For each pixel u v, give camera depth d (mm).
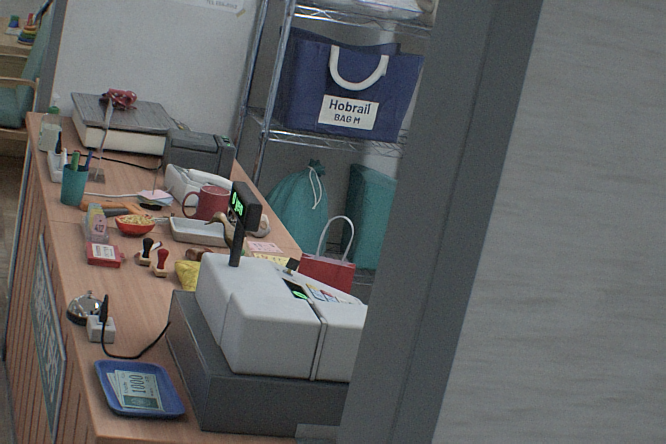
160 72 4232
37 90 4613
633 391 1068
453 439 1032
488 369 1019
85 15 4100
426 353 995
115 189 3502
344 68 4097
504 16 923
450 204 960
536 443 1057
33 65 6260
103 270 2882
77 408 2607
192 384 2319
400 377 1002
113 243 3072
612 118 978
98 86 4189
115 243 3076
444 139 976
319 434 2289
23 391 3675
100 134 3810
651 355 1061
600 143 982
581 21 944
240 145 4392
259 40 4253
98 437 2124
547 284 1009
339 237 4604
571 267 1010
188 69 4255
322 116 4131
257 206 2389
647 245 1024
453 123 963
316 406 2270
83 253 2959
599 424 1069
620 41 958
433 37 1019
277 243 3350
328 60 4075
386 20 4044
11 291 4327
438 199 974
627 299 1036
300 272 2798
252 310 2225
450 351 1001
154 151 3879
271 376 2256
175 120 4160
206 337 2362
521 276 1000
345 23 3997
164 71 4235
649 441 1092
